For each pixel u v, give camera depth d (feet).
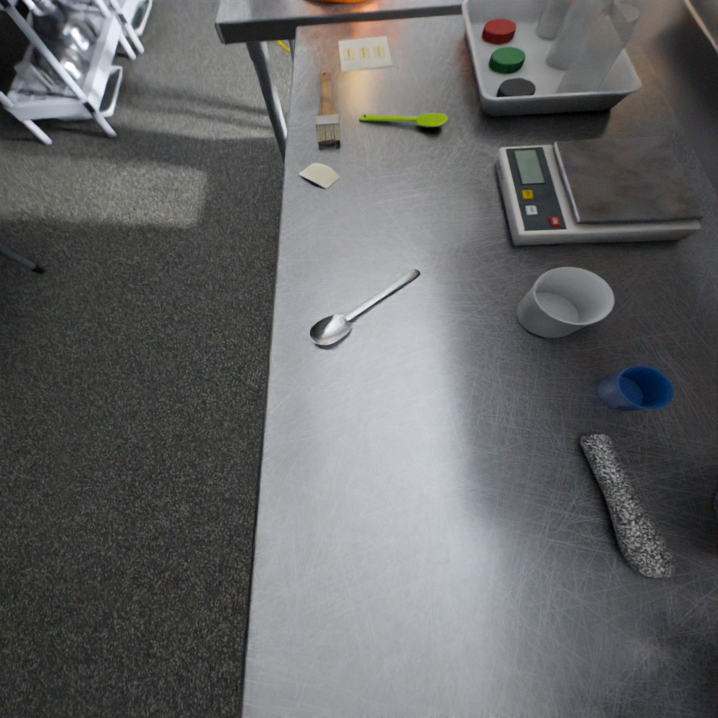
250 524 3.833
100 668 3.438
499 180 1.676
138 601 3.628
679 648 1.015
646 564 1.005
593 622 1.049
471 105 1.904
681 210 1.418
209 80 6.758
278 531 1.190
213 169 5.868
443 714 0.992
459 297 1.477
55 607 3.652
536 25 2.114
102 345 4.761
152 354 4.666
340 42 2.180
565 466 1.212
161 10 7.783
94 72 5.876
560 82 1.916
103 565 3.771
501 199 1.656
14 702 3.379
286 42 7.064
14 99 5.736
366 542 1.162
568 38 2.051
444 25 2.185
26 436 4.352
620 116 1.808
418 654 1.045
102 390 4.518
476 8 2.083
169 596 3.628
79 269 5.261
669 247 1.506
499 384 1.331
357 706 1.010
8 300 5.129
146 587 3.670
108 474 4.122
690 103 1.709
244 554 3.729
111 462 4.172
